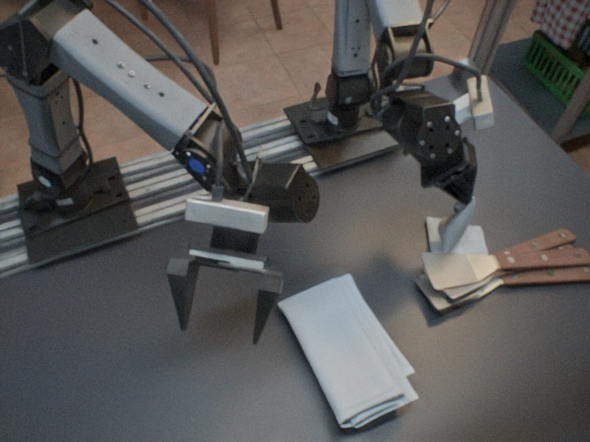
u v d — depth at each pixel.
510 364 0.797
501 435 0.734
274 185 0.584
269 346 0.809
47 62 0.601
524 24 2.819
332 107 0.989
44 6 0.594
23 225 0.882
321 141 1.022
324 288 0.839
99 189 0.932
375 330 0.784
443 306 0.815
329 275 0.887
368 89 0.933
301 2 2.905
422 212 0.971
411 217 0.964
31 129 0.703
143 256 0.903
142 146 2.215
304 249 0.918
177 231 0.936
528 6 2.929
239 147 0.529
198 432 0.730
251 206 0.566
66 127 0.726
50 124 0.692
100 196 0.922
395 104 0.703
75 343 0.805
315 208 0.627
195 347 0.805
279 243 0.924
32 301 0.847
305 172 0.604
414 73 0.675
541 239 0.918
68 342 0.806
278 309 0.847
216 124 0.595
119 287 0.866
